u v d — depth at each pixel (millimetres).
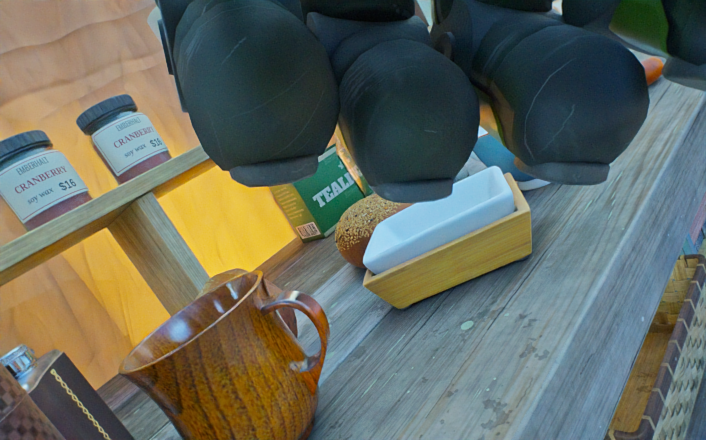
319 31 53
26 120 696
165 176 499
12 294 657
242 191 891
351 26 55
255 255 899
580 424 284
